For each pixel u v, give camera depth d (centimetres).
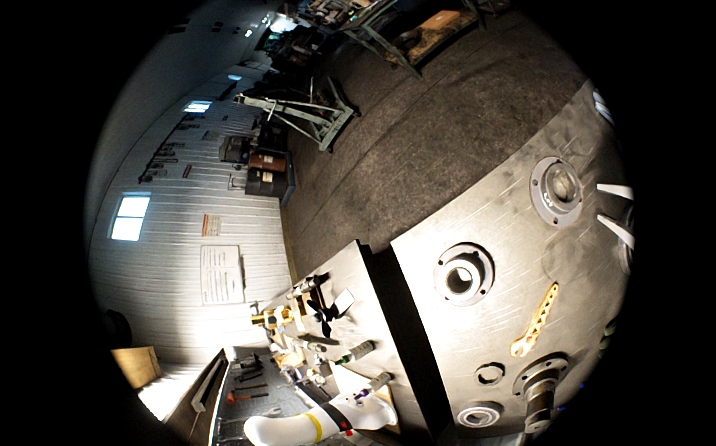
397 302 46.4
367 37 145.2
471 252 21.7
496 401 9.8
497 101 61.9
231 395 40.2
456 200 25.0
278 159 332.7
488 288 18.8
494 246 19.7
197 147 250.6
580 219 7.0
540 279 12.7
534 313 12.2
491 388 12.6
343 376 39.9
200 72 241.0
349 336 39.3
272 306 115.4
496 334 16.7
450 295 21.5
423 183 116.3
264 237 295.9
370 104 159.6
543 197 12.1
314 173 251.9
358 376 34.5
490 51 44.6
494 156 74.0
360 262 36.9
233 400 36.2
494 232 19.8
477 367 17.1
